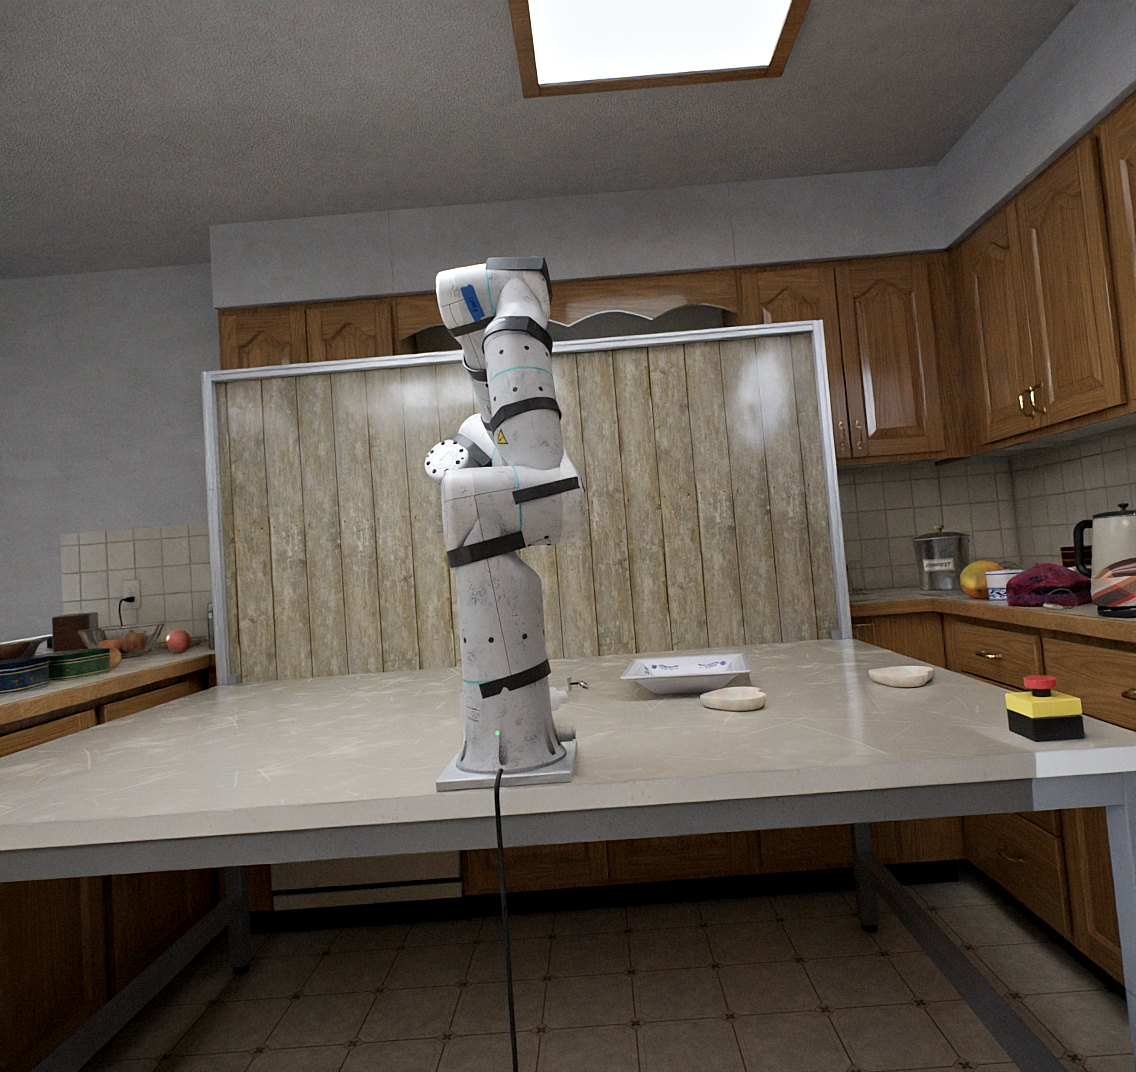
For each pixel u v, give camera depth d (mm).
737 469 2325
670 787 1007
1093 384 2048
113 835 1023
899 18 1979
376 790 1057
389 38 1906
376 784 1087
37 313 3139
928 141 2614
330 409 2369
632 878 2409
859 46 2079
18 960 1598
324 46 1916
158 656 2486
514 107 2235
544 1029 1856
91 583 3069
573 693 1700
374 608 2333
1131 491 2374
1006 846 2102
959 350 2777
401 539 2342
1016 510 3026
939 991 1886
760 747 1125
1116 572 1606
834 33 2018
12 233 2760
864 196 2781
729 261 2775
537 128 2352
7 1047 1552
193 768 1270
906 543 3034
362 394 2369
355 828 1025
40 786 1228
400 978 2141
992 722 1165
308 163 2449
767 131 2471
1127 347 1898
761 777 1004
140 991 1758
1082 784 1002
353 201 2720
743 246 2777
